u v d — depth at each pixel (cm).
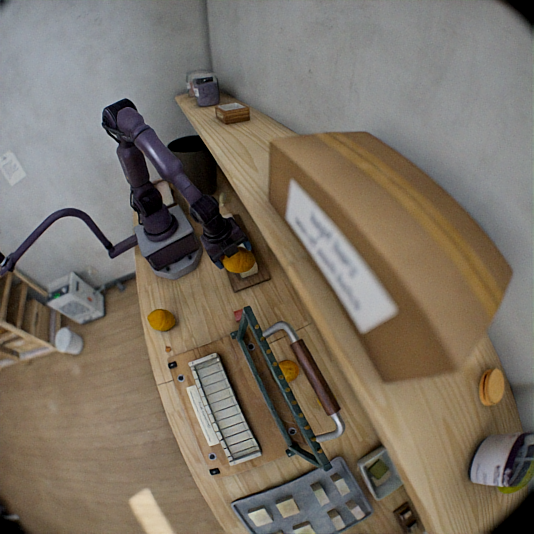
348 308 18.5
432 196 16.5
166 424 109.2
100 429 98.4
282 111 46.9
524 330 10.5
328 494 34.2
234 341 63.8
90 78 54.5
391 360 14.1
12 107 36.7
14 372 105.5
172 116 92.0
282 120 48.9
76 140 73.9
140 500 67.6
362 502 30.0
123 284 173.1
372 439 44.1
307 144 21.1
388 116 22.5
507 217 12.0
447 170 18.0
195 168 88.8
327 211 17.1
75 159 81.0
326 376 58.2
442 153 17.7
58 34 26.3
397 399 14.6
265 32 34.0
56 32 24.7
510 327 12.8
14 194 67.9
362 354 17.7
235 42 48.1
